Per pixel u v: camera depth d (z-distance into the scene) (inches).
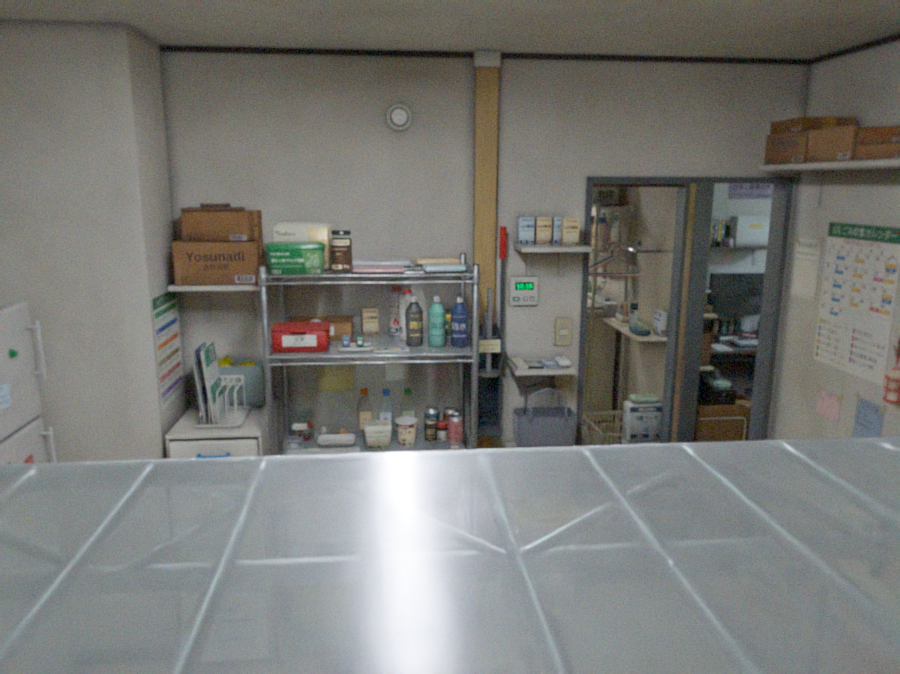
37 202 95.46
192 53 107.06
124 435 103.33
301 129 110.85
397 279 117.28
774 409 128.69
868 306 103.29
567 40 101.49
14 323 91.93
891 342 98.81
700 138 117.10
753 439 132.37
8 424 90.04
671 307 168.83
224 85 108.44
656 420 177.17
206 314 115.29
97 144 94.63
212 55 107.38
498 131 113.77
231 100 108.99
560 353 122.70
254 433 102.72
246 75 108.43
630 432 177.19
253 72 108.44
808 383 118.27
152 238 101.32
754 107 116.86
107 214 96.63
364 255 115.93
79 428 102.49
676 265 165.56
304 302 116.62
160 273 104.71
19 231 96.02
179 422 107.13
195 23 91.64
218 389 109.84
